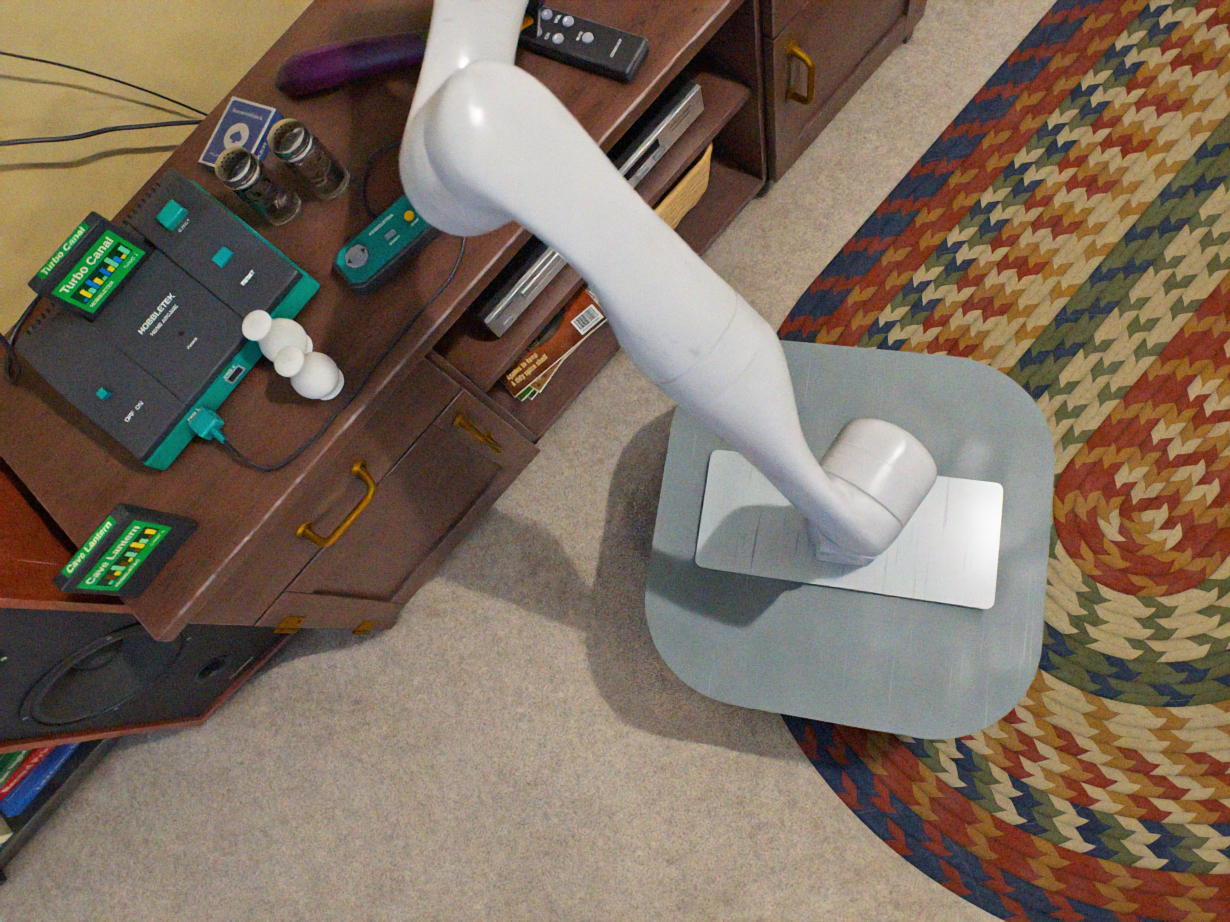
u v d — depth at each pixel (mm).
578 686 1322
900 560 969
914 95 1433
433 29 550
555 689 1328
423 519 1192
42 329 889
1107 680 1174
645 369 598
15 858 1444
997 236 1346
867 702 951
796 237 1417
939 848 1167
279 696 1416
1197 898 1100
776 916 1193
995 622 943
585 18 928
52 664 997
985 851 1155
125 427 864
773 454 633
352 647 1409
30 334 894
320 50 930
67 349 876
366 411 882
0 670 930
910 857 1172
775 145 1262
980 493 968
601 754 1292
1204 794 1120
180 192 893
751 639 992
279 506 873
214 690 1361
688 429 1064
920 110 1424
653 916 1225
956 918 1149
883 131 1429
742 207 1374
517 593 1374
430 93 548
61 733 1124
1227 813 1111
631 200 540
